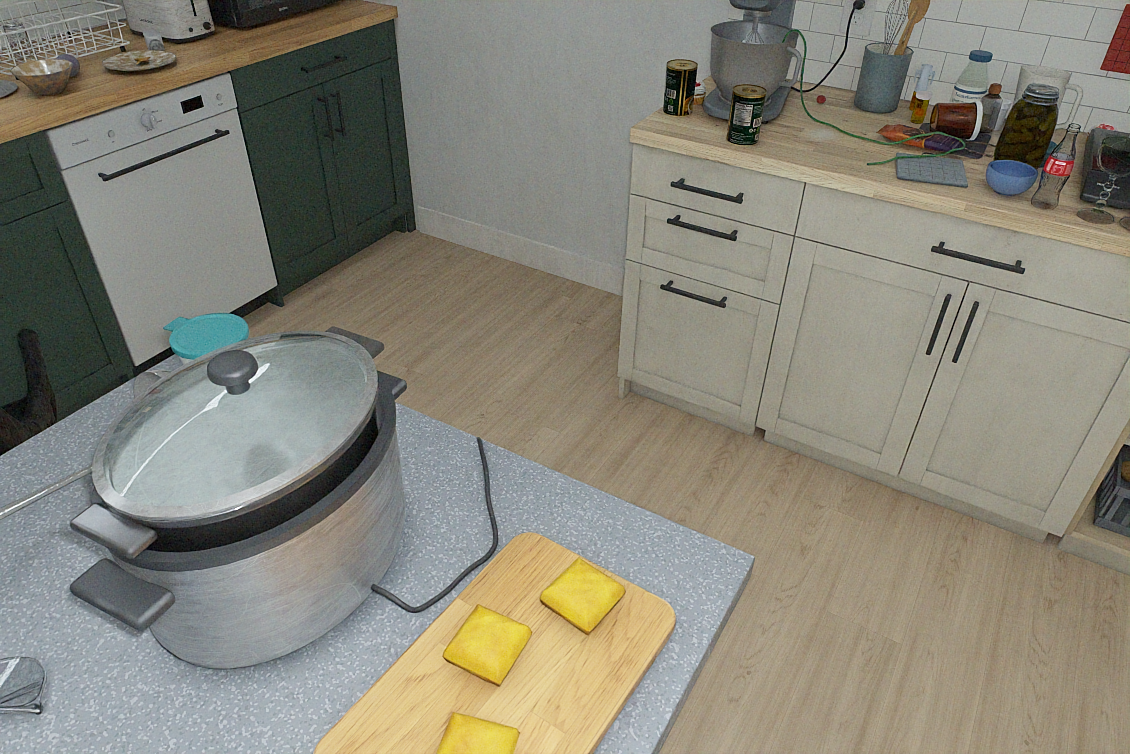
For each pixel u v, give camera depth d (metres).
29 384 1.703
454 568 0.920
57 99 2.144
